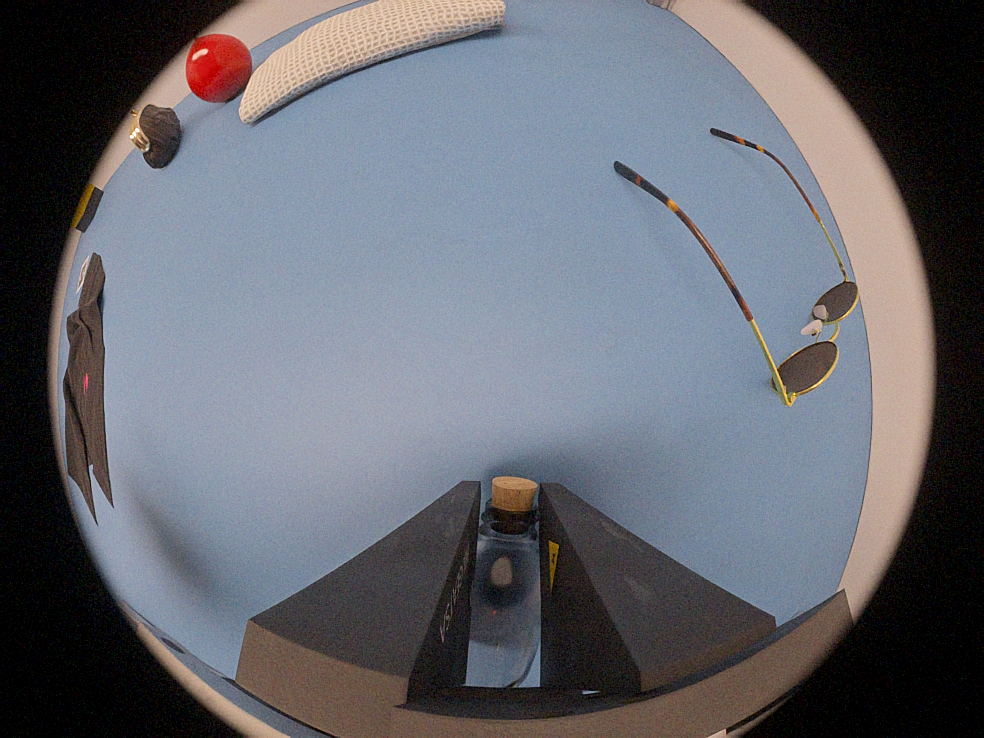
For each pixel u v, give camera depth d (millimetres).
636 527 124
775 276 134
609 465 126
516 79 142
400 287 131
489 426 127
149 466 122
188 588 115
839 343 132
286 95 129
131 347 129
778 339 131
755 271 134
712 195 137
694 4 122
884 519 80
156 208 138
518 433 127
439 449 127
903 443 77
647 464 126
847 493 123
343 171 136
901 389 86
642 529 124
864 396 129
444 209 134
